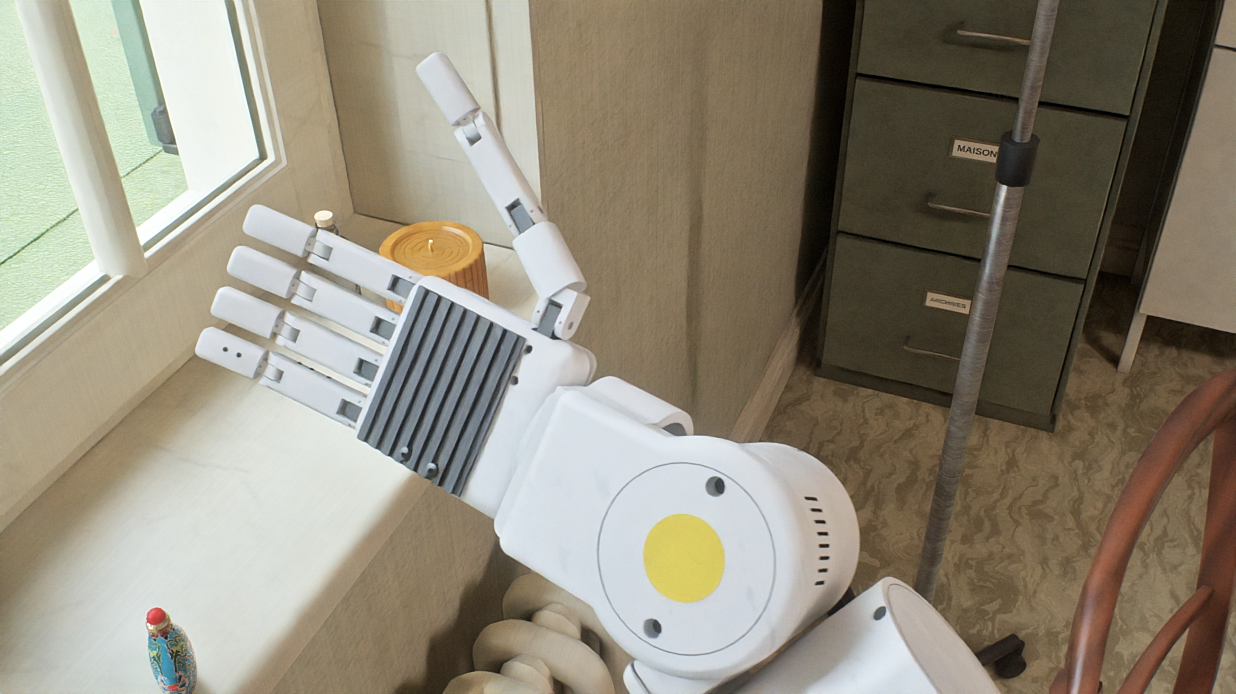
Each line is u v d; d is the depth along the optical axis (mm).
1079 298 2111
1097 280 2717
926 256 2184
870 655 403
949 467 1452
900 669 394
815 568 418
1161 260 2263
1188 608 1119
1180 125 2347
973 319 1323
